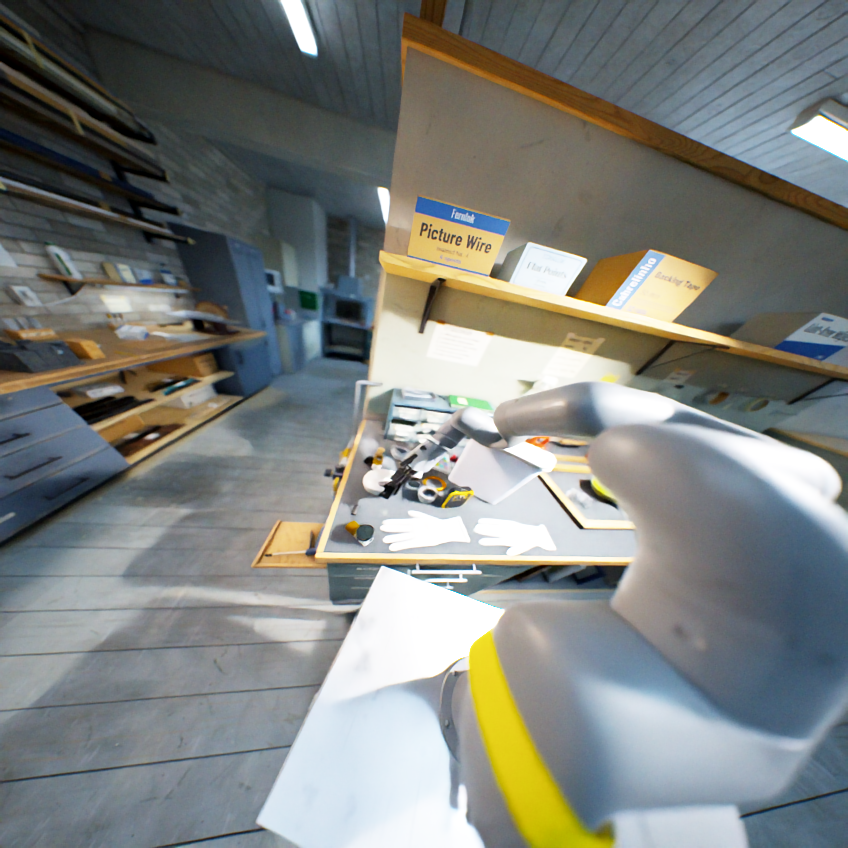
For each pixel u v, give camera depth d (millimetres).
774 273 717
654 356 890
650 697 112
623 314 590
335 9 946
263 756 676
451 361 873
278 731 718
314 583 1094
